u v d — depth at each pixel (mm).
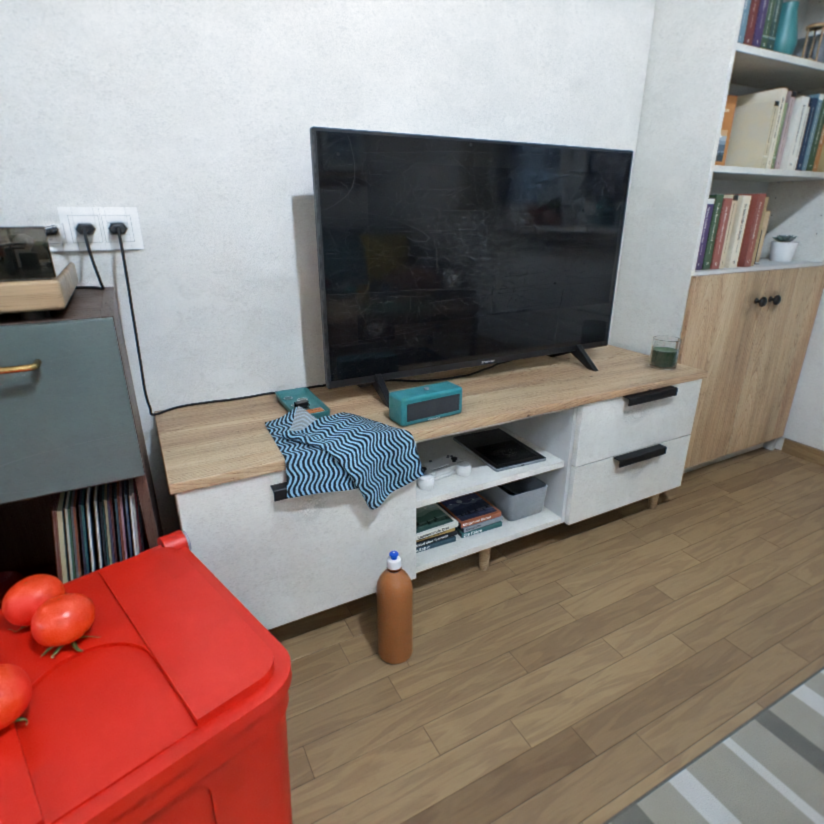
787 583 1440
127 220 1123
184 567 822
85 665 656
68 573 953
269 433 1148
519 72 1450
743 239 1771
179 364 1272
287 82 1191
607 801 907
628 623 1300
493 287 1427
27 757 545
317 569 1154
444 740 1012
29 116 1003
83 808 501
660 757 980
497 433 1640
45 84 1000
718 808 890
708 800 902
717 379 1847
